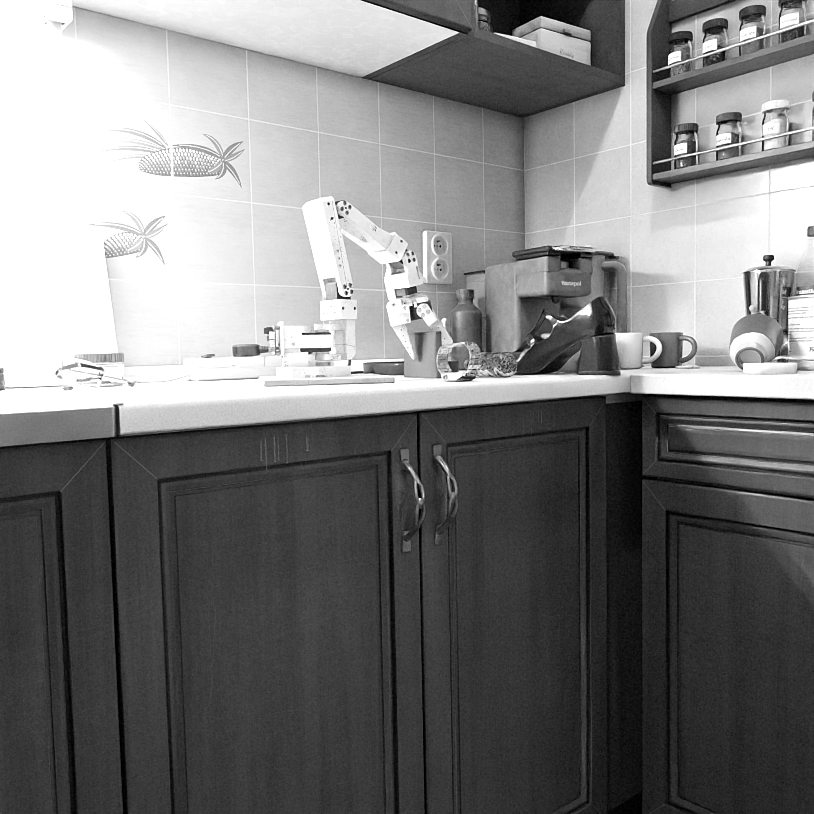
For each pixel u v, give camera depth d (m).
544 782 1.246
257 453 0.896
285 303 1.561
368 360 1.689
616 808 1.432
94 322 1.286
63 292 1.264
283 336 1.142
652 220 1.711
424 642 1.069
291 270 1.567
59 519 0.770
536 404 1.191
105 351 1.288
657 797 1.323
